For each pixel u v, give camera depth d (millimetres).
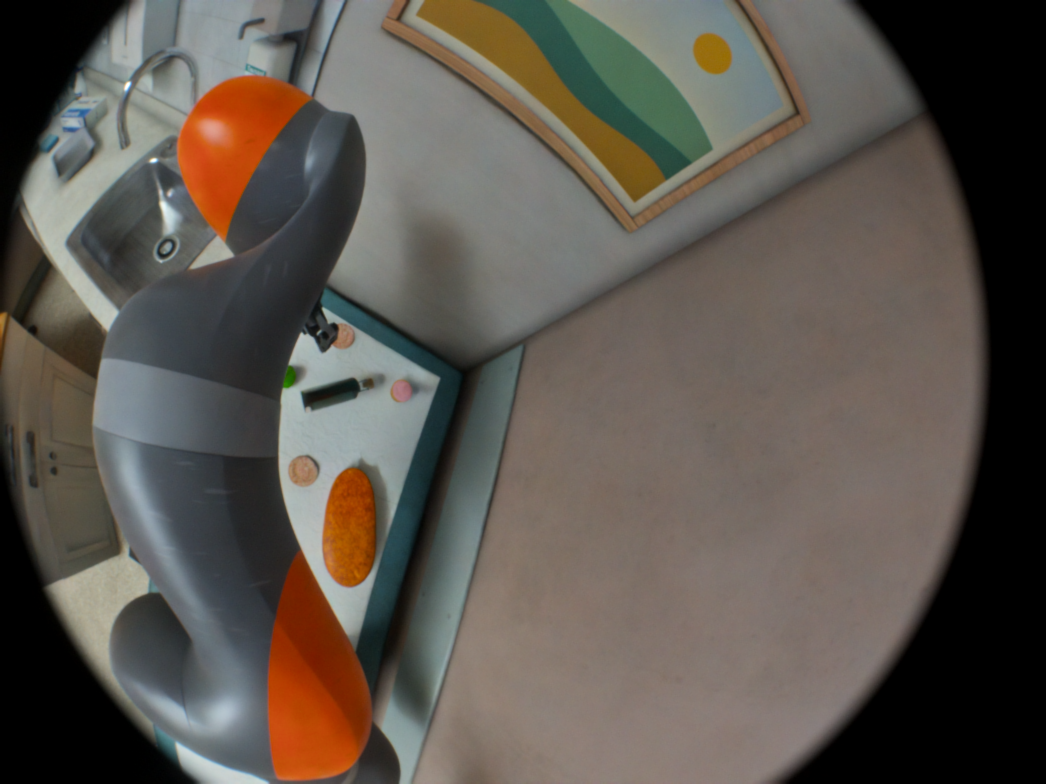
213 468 87
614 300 565
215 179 113
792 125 180
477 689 308
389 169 476
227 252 428
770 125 208
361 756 137
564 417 531
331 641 103
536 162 415
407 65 305
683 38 178
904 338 83
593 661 232
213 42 177
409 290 766
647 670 179
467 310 778
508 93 316
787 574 130
